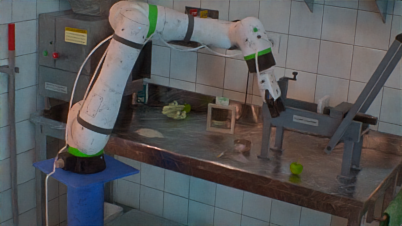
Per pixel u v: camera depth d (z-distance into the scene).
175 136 2.790
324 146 2.783
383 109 2.751
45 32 2.865
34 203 3.133
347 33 2.760
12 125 2.810
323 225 3.012
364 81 2.767
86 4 2.853
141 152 2.689
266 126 2.561
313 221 3.034
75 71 2.823
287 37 2.903
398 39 2.199
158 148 2.641
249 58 2.374
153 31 2.382
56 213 3.293
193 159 2.564
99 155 2.476
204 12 2.997
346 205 2.279
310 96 2.909
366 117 2.410
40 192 3.067
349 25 2.747
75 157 2.443
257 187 2.473
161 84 3.298
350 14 2.735
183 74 3.220
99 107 2.224
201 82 3.178
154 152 2.653
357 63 2.766
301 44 2.877
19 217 3.057
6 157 2.909
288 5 2.867
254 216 3.190
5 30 2.754
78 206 2.497
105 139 2.275
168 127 2.901
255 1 2.943
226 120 3.055
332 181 2.407
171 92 3.246
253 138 2.829
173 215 3.440
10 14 2.759
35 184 3.114
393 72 2.695
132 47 2.196
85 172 2.450
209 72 3.143
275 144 2.706
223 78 3.112
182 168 2.629
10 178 2.957
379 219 2.294
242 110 3.068
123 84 2.246
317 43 2.838
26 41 2.877
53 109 3.051
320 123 2.444
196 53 3.157
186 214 3.395
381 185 2.422
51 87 2.915
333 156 2.669
